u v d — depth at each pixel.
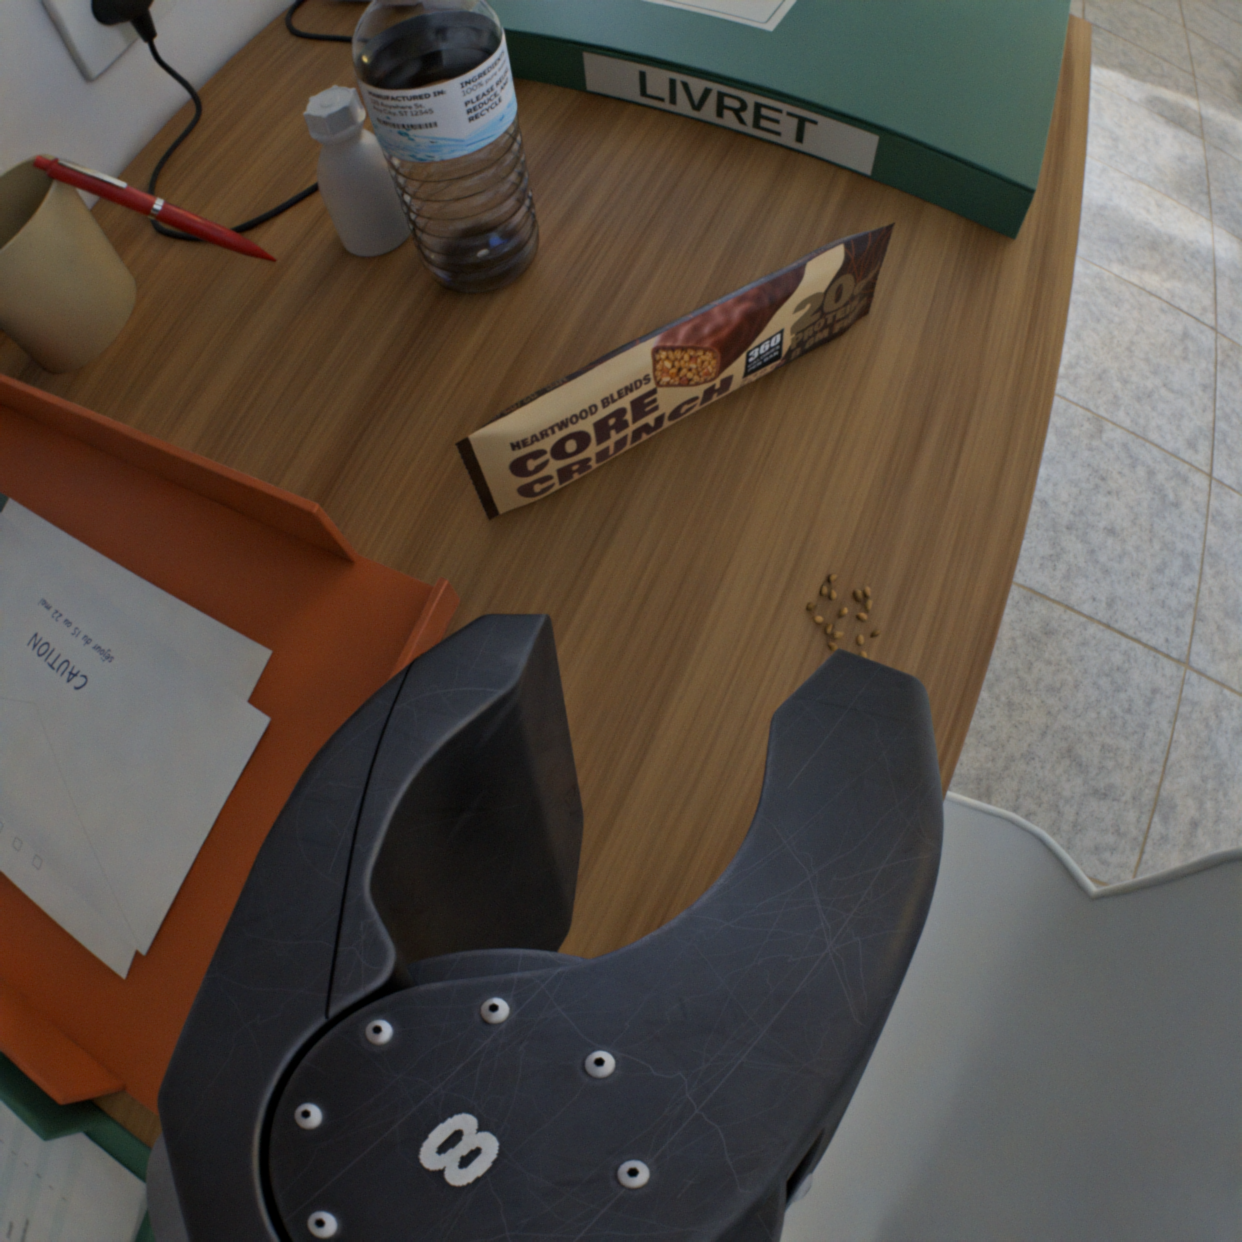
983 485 0.331
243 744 0.308
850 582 0.321
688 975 0.087
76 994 0.280
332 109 0.308
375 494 0.346
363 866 0.102
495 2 0.406
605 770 0.305
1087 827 0.981
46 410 0.336
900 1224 0.469
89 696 0.318
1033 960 0.514
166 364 0.379
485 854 0.139
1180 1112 0.334
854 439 0.341
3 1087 0.229
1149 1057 0.387
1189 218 1.308
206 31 0.449
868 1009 0.081
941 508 0.329
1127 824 0.976
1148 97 1.441
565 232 0.385
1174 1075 0.356
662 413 0.321
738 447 0.342
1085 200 1.320
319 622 0.325
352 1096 0.077
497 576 0.331
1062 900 0.513
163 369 0.378
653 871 0.293
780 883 0.096
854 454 0.338
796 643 0.315
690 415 0.348
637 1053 0.080
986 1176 0.457
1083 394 1.182
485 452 0.293
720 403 0.349
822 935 0.089
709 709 0.310
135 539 0.344
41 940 0.288
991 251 0.371
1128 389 1.182
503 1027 0.084
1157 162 1.362
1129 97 1.437
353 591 0.328
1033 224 0.377
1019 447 0.336
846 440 0.341
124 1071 0.270
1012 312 0.358
